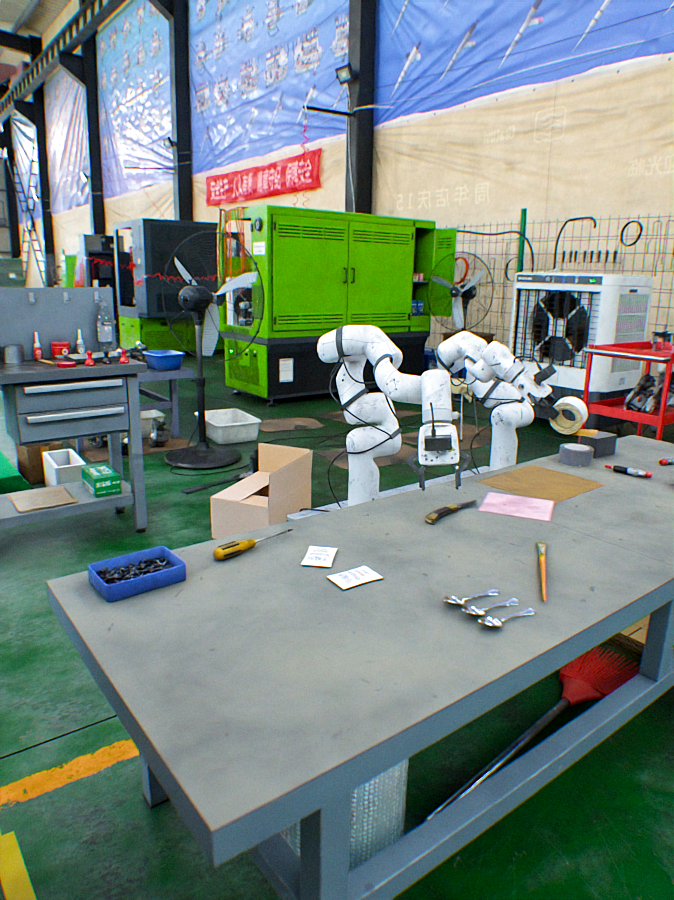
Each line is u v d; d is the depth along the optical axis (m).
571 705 1.797
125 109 15.690
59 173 20.708
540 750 1.178
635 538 1.488
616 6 5.836
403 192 8.515
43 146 21.879
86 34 15.151
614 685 1.845
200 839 0.710
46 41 20.618
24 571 2.564
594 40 6.074
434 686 0.932
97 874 1.255
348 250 5.987
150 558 1.302
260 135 11.018
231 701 0.889
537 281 5.073
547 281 5.000
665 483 1.907
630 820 1.411
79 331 2.922
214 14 11.682
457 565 1.333
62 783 1.488
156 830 1.368
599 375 4.803
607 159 6.189
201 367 4.034
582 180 6.435
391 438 1.939
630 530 1.537
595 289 4.687
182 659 0.985
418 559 1.359
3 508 2.709
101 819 1.390
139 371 2.769
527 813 1.433
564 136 6.525
